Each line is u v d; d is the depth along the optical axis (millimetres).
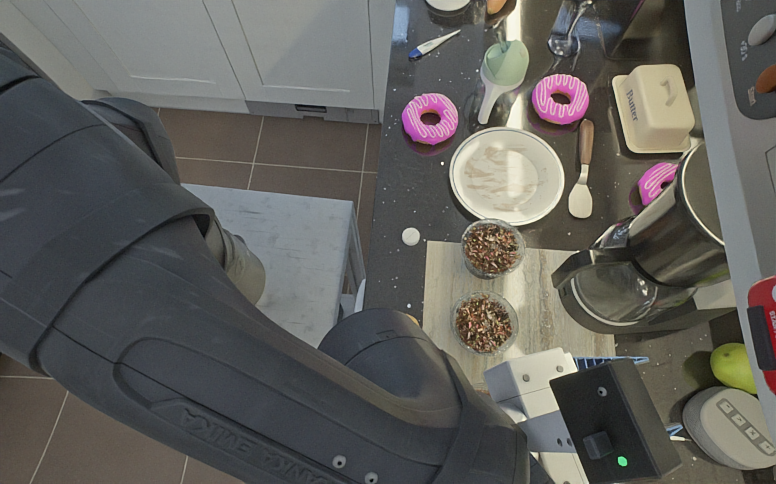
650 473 266
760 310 244
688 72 926
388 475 214
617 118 889
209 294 191
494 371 434
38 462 1526
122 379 179
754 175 285
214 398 187
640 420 276
